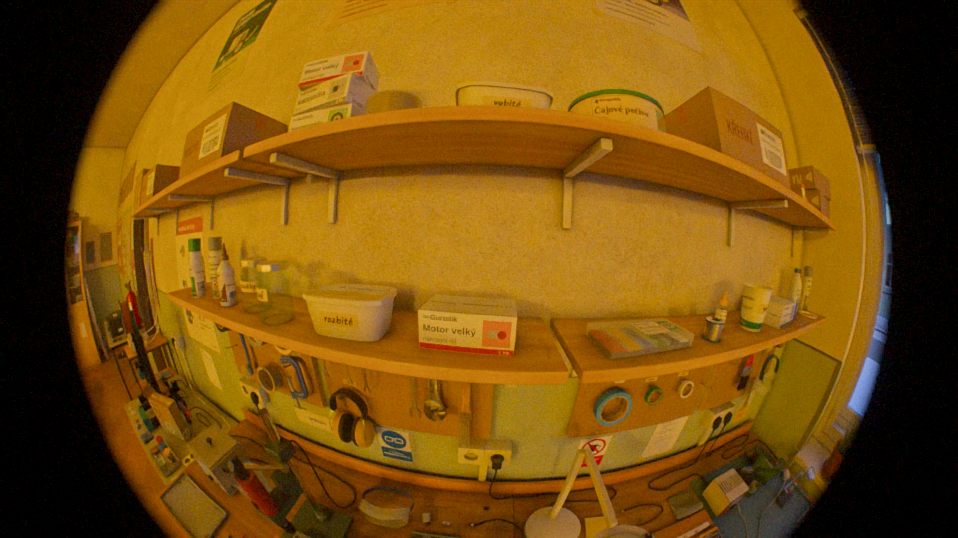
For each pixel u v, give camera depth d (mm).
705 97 275
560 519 470
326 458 647
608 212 522
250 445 551
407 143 381
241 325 359
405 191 545
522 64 487
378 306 385
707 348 337
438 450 636
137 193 390
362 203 554
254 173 424
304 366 602
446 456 638
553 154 413
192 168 332
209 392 746
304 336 374
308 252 579
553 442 609
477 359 364
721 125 264
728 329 402
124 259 813
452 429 593
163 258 667
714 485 346
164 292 699
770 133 238
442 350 387
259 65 510
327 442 674
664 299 537
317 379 613
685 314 538
